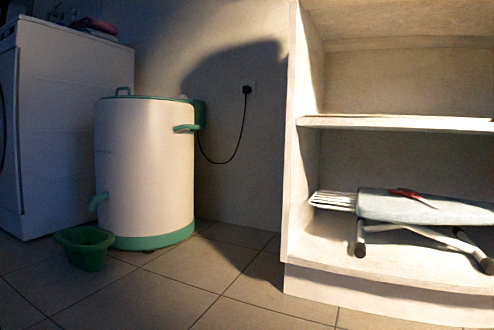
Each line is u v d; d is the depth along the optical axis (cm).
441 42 77.2
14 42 78.3
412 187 90.1
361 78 94.1
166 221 89.4
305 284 66.5
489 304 48.9
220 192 123.7
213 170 124.3
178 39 126.5
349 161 98.2
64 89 97.9
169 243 90.5
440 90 83.9
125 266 79.6
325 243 70.4
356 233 77.8
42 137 91.3
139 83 138.9
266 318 59.2
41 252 82.6
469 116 80.8
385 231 79.4
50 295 60.5
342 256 62.7
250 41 111.6
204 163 126.0
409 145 89.5
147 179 84.6
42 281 66.0
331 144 100.4
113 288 67.3
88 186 111.1
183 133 92.4
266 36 108.5
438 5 57.4
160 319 57.0
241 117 116.1
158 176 86.3
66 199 101.7
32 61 85.0
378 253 64.2
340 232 78.5
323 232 78.3
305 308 63.0
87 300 60.9
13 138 81.9
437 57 83.3
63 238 78.7
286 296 68.0
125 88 87.2
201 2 119.8
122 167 82.8
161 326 54.7
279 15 105.5
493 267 49.4
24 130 85.0
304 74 67.1
